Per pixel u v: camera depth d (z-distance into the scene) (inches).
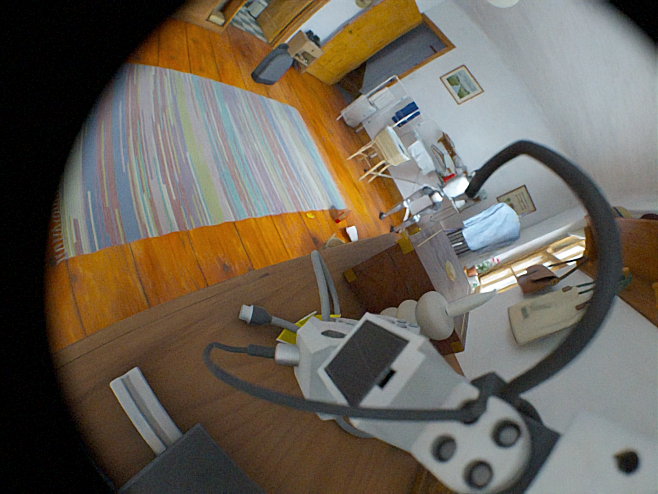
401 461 9.68
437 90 105.40
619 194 64.19
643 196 49.16
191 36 33.18
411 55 138.90
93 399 2.03
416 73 105.01
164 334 4.15
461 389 2.02
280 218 54.41
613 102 40.74
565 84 57.90
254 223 46.72
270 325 7.20
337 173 89.00
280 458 5.44
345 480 6.82
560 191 101.41
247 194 46.72
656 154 35.40
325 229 69.39
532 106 91.34
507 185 111.17
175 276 28.43
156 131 26.99
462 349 10.76
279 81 73.28
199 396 4.38
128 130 21.14
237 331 6.08
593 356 18.64
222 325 5.72
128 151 21.70
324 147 87.43
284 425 6.10
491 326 37.74
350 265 12.60
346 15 74.92
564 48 43.26
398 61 141.95
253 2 63.55
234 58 51.09
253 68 59.77
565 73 53.08
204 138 38.15
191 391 4.25
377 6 70.44
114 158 19.21
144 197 24.93
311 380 3.38
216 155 40.68
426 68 102.08
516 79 88.36
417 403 2.03
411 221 108.87
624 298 21.69
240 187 45.33
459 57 93.65
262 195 50.84
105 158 17.54
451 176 102.14
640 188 49.98
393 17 81.89
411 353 2.38
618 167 57.14
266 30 70.57
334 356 3.21
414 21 89.36
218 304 5.82
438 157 119.09
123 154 20.81
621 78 31.23
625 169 53.59
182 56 31.36
